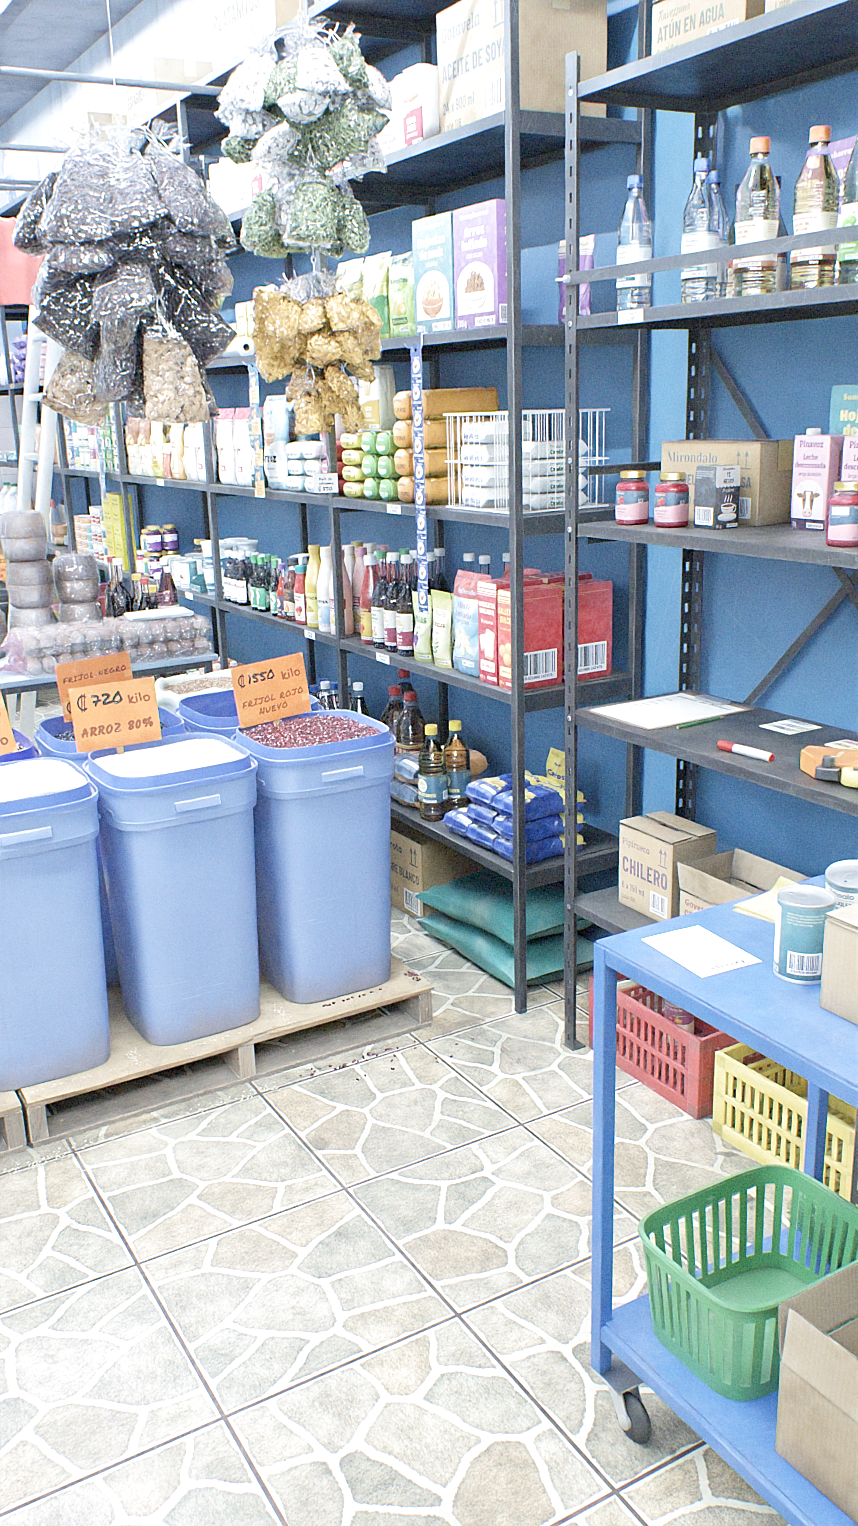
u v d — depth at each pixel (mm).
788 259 2674
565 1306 2282
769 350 2762
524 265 3469
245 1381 2132
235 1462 1969
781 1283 2023
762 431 2783
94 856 2806
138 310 2589
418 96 3103
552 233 3341
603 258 3183
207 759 2930
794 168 2621
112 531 5891
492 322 2972
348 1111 2933
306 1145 2805
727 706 2926
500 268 2927
